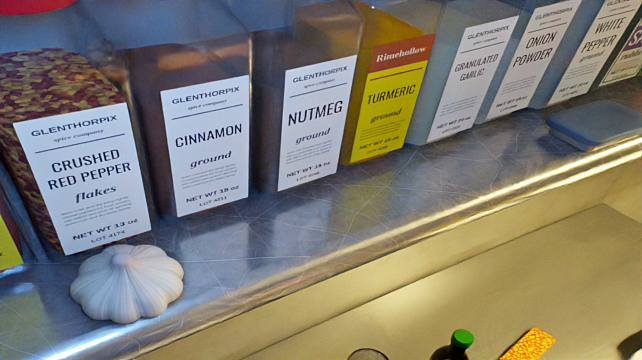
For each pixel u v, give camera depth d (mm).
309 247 366
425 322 1176
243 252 359
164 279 306
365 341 1130
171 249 357
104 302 297
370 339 1134
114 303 297
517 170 448
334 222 386
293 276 354
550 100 502
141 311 304
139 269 300
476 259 1328
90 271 305
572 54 474
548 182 453
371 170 435
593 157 474
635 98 549
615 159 486
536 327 1173
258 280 345
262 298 348
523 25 447
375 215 395
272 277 348
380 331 1151
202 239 365
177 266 319
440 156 456
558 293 1266
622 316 1230
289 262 356
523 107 498
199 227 374
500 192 430
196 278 340
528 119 509
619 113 494
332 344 1119
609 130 468
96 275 301
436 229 407
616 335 1190
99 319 305
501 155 462
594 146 462
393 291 1235
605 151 480
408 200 410
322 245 368
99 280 299
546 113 519
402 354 1113
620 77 544
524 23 450
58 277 335
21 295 323
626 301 1263
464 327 1174
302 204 399
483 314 1204
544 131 495
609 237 1421
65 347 300
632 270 1338
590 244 1396
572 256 1359
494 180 435
